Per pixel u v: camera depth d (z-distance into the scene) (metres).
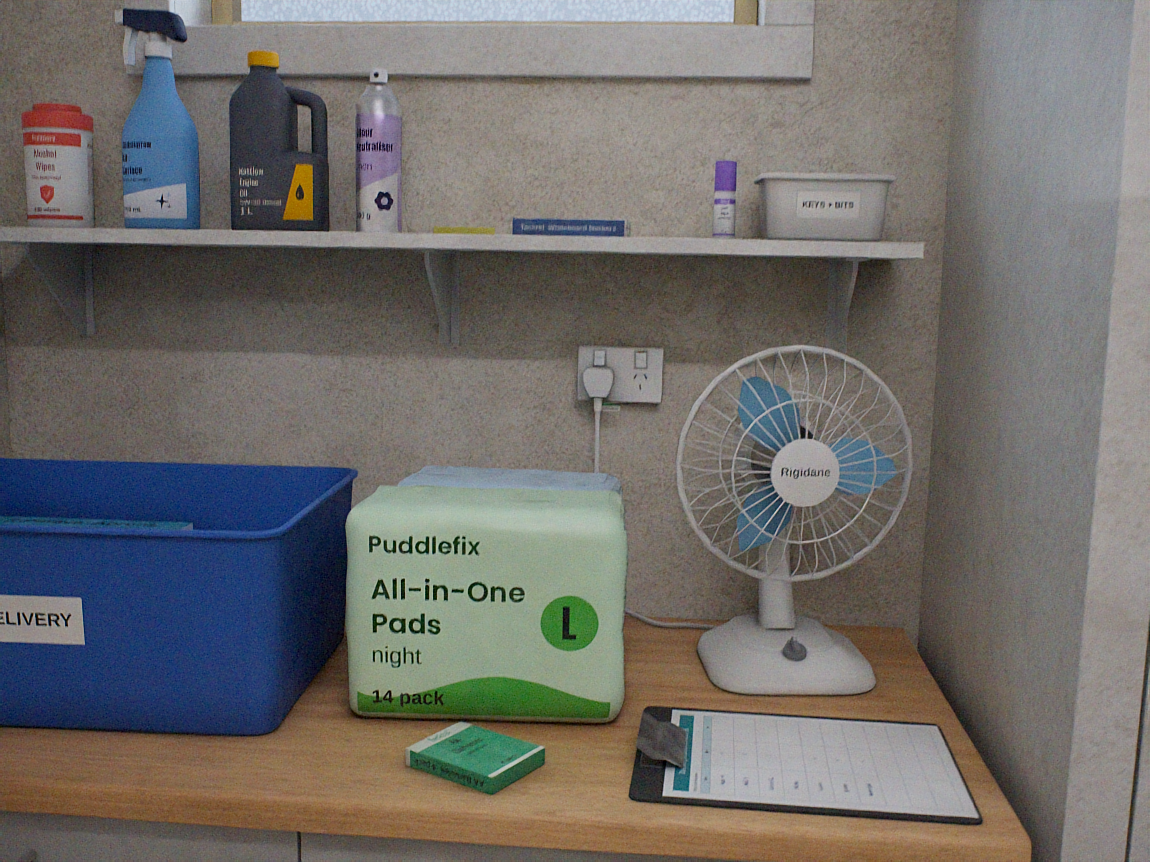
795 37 1.481
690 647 1.480
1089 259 0.967
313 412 1.627
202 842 1.077
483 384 1.600
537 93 1.537
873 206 1.370
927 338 1.538
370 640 1.201
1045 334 1.080
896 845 0.997
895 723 1.236
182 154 1.453
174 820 1.054
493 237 1.370
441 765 1.088
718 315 1.558
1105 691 0.961
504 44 1.514
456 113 1.550
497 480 1.393
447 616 1.195
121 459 1.662
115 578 1.141
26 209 1.621
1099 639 0.955
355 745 1.159
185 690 1.162
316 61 1.538
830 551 1.591
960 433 1.395
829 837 1.002
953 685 1.386
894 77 1.495
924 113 1.498
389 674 1.206
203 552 1.132
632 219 1.550
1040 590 1.069
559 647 1.199
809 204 1.373
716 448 1.584
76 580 1.143
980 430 1.303
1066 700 0.987
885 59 1.492
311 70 1.541
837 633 1.466
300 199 1.446
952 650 1.397
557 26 1.505
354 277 1.594
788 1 1.476
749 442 1.406
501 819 1.026
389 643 1.201
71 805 1.061
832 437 1.568
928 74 1.490
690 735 1.194
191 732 1.172
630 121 1.532
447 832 1.032
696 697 1.309
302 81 1.562
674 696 1.311
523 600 1.193
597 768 1.119
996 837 0.995
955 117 1.470
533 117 1.542
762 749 1.162
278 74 1.547
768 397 1.346
